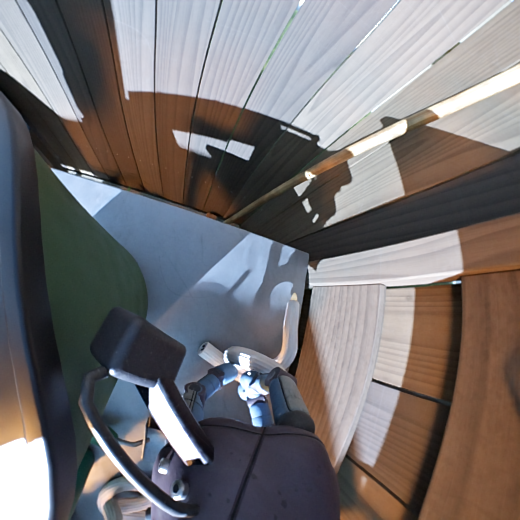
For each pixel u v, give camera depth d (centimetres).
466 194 11.9
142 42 20.4
